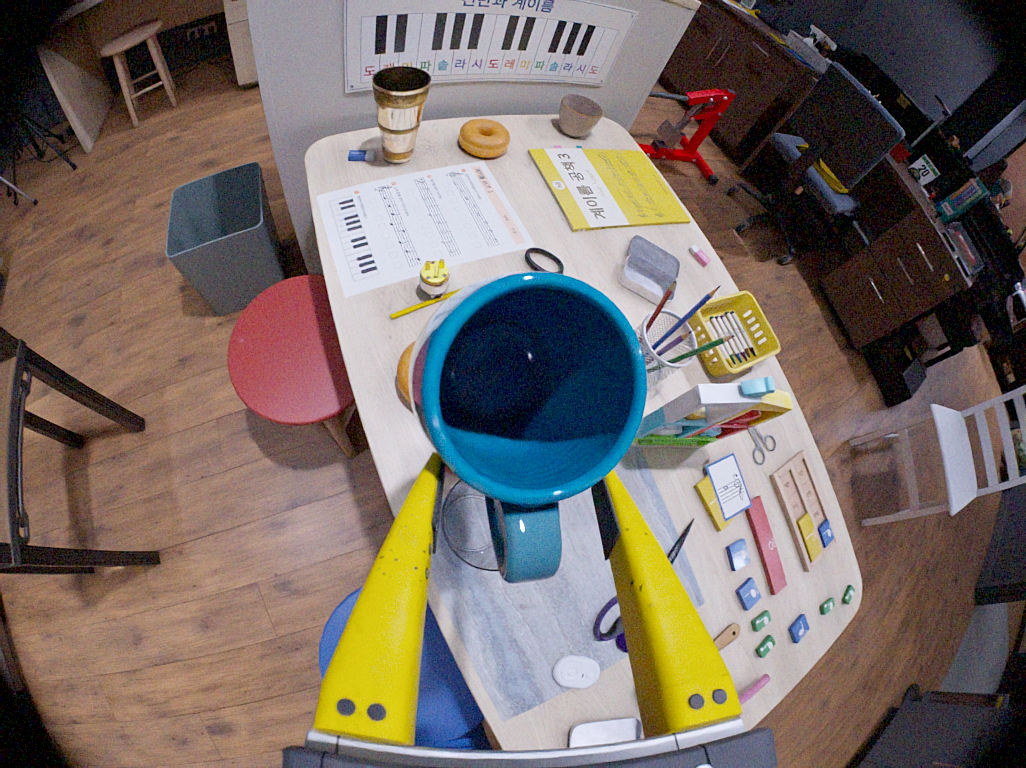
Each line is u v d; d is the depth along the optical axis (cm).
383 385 48.3
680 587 11.2
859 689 105.5
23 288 75.3
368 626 8.8
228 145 118.6
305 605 80.7
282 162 63.3
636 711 41.2
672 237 71.3
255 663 71.4
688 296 66.7
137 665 59.1
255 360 66.4
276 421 64.2
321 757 5.4
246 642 72.7
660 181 76.1
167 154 110.4
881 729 97.7
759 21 150.1
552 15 55.1
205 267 77.9
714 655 9.1
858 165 106.6
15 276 74.5
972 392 225.1
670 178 171.1
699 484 53.5
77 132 86.7
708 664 8.8
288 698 70.5
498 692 38.9
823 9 126.9
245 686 68.2
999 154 205.7
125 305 89.3
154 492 77.4
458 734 53.1
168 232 70.0
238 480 86.0
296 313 71.5
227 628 72.4
